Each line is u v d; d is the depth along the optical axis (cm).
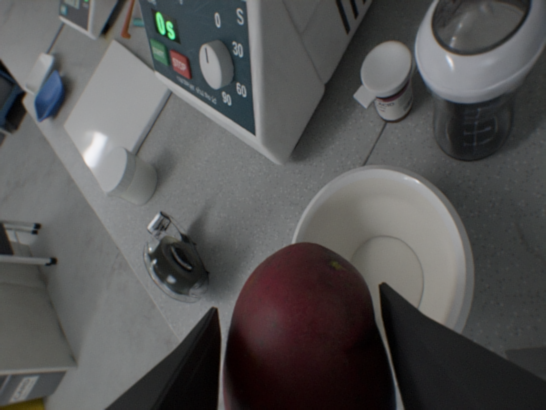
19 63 88.8
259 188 37.9
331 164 34.2
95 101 60.6
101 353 176.3
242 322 11.7
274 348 10.4
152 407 7.9
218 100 34.0
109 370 170.0
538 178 25.1
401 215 26.0
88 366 178.4
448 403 7.4
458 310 19.1
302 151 36.4
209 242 39.4
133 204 48.5
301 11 28.1
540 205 24.6
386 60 28.1
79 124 61.2
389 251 27.4
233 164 40.9
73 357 185.5
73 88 68.9
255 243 36.1
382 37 35.4
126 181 42.9
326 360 10.0
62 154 63.4
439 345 8.3
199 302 37.7
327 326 10.2
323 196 25.6
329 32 31.8
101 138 56.0
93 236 208.8
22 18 97.9
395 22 35.1
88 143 57.7
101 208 52.2
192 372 10.0
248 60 27.7
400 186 23.6
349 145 33.8
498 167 26.6
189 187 43.6
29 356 167.7
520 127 26.6
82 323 190.8
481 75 18.5
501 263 24.8
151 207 46.3
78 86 68.0
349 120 34.6
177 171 45.7
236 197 39.2
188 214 42.3
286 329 10.4
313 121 36.8
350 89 35.5
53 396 185.5
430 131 30.1
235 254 37.0
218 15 28.3
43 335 184.5
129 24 64.5
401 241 27.2
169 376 8.9
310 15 29.1
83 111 61.8
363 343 10.6
